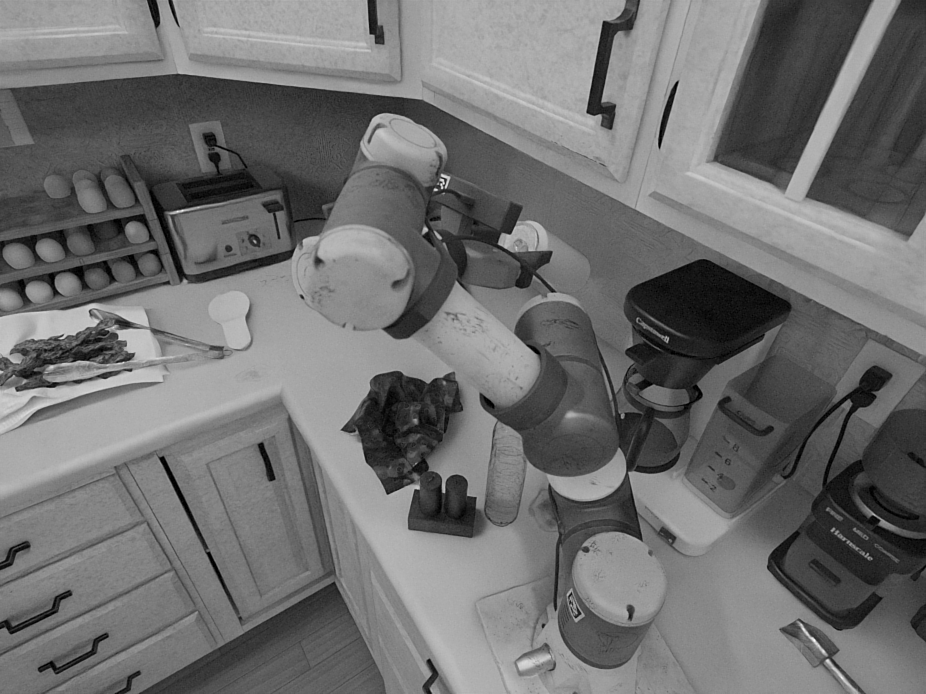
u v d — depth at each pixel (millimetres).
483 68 721
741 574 778
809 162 432
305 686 1465
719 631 716
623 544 560
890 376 722
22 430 927
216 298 1214
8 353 1036
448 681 673
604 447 415
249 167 1342
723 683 670
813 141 425
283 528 1321
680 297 738
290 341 1131
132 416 959
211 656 1513
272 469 1144
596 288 1143
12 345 1038
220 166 1353
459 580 754
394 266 307
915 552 629
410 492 860
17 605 988
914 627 725
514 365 386
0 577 937
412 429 878
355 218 321
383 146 385
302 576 1485
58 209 1109
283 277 1313
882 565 652
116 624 1156
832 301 470
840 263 435
